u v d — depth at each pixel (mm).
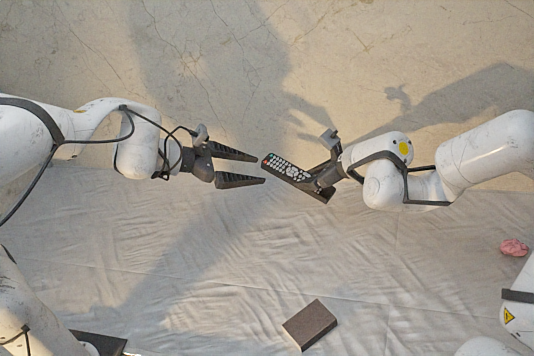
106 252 1327
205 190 1439
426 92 1107
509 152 696
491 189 1259
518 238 1140
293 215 1310
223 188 1043
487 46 997
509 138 690
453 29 990
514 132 685
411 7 980
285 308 1110
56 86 1390
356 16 1022
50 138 698
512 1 924
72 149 794
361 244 1203
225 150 1147
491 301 1039
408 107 1147
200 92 1273
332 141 1022
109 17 1179
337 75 1134
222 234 1303
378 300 1085
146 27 1172
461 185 782
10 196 1540
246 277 1190
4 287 820
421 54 1045
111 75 1309
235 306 1136
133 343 1111
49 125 693
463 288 1071
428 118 1155
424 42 1025
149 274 1247
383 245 1190
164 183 1492
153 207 1424
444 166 779
